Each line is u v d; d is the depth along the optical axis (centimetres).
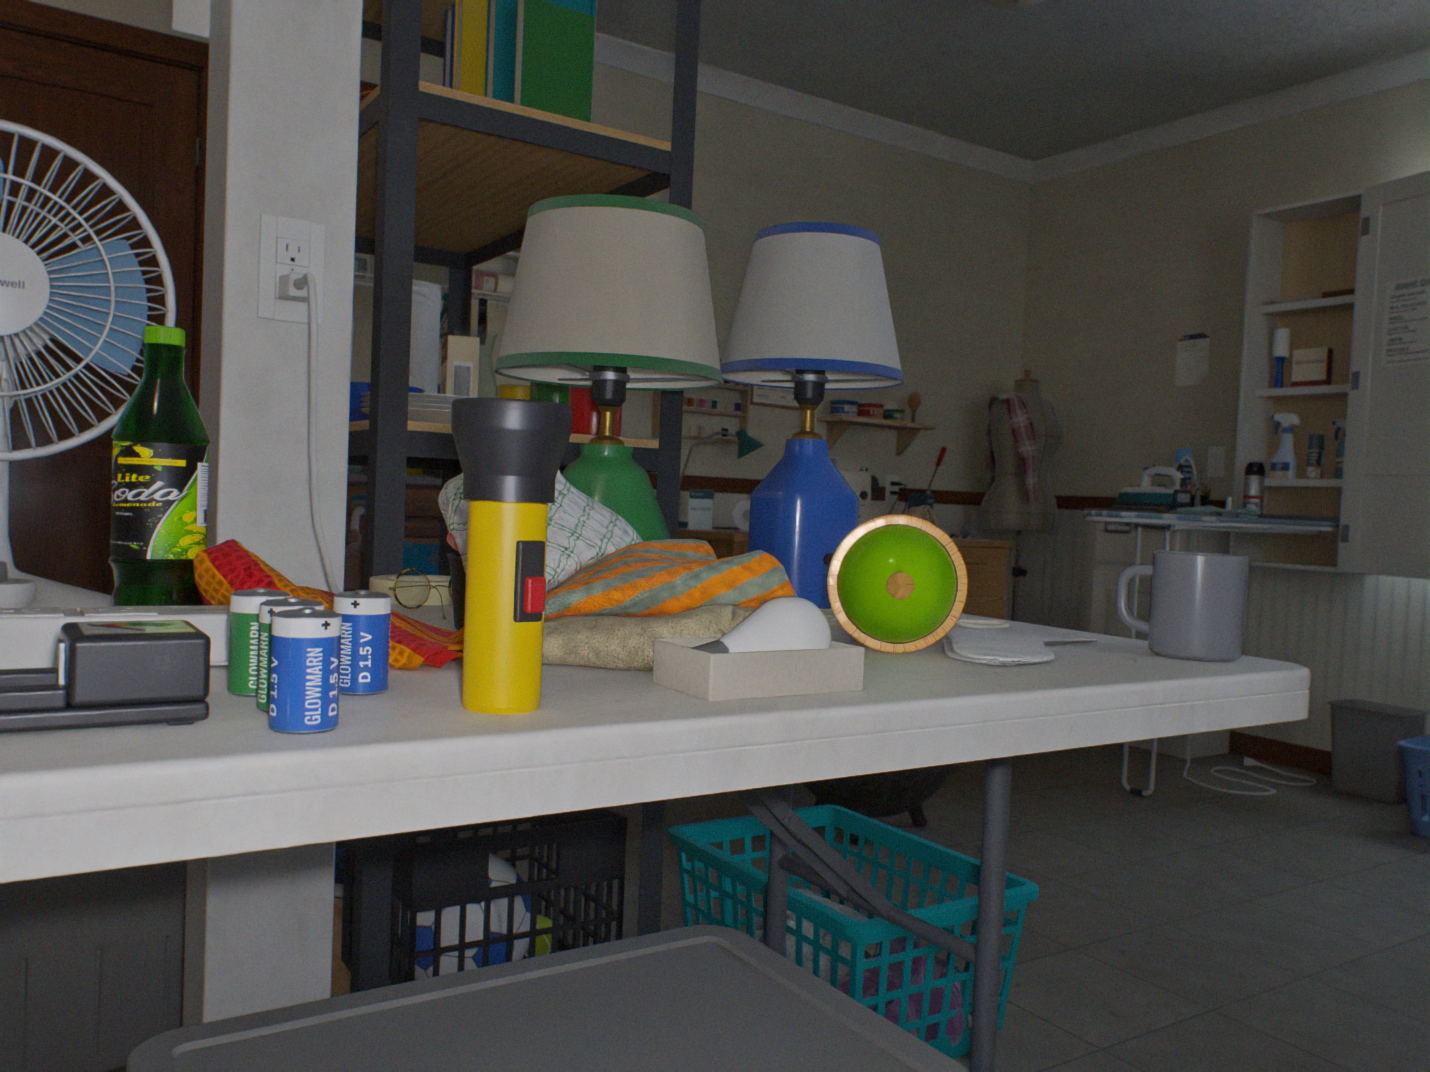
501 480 61.9
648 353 113.5
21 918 154.0
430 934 160.3
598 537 94.9
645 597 85.1
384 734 56.5
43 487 308.4
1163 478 451.7
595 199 114.5
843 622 97.5
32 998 156.1
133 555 78.0
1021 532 512.6
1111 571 429.8
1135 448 462.9
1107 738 84.3
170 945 164.9
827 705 70.4
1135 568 107.3
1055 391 497.7
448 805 56.3
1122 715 85.1
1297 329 406.0
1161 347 453.5
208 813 50.1
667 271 115.7
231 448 123.4
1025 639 104.5
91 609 72.3
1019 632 112.0
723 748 65.3
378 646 66.9
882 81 416.3
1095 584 433.4
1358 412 366.2
